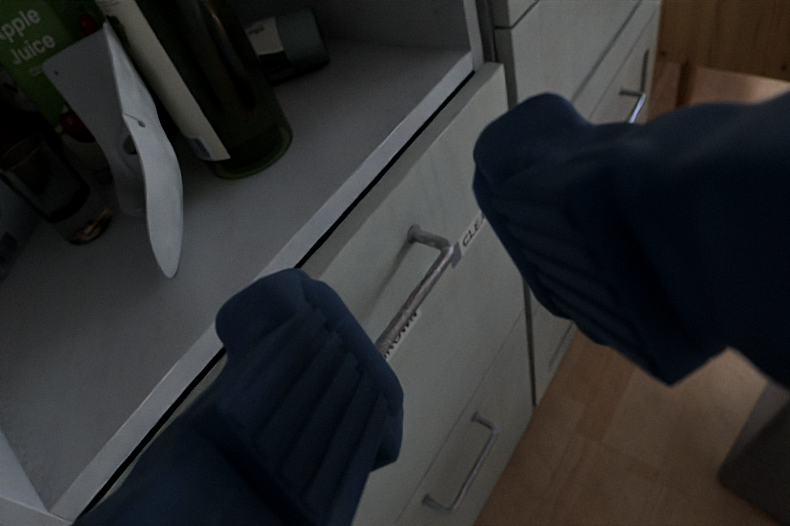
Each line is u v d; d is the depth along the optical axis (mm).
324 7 442
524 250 73
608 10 604
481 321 552
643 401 1046
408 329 409
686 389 1036
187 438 54
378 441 76
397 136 343
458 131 372
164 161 254
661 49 1180
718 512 865
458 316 492
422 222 372
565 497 964
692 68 1238
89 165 381
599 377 1109
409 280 384
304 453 59
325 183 318
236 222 315
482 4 385
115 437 231
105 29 233
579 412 1069
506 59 415
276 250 288
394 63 403
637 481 946
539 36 437
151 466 54
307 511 55
